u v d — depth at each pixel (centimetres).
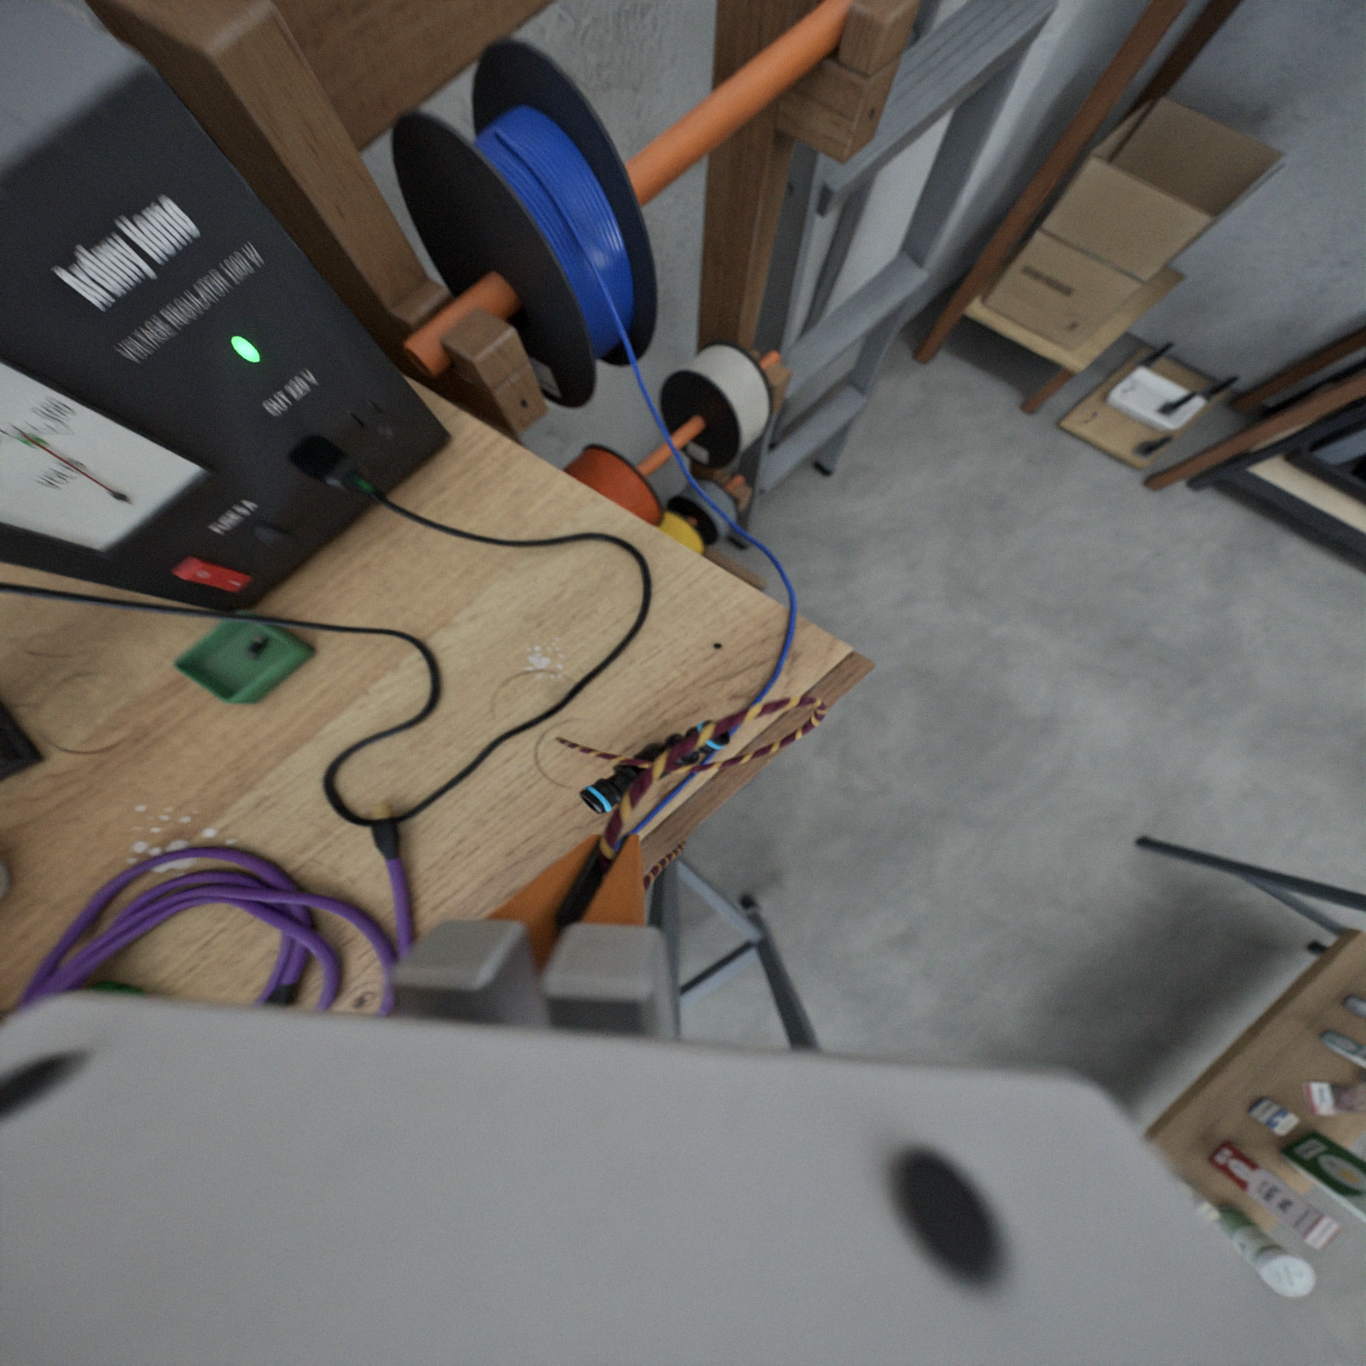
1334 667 106.5
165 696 22.1
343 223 18.9
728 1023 102.6
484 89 19.4
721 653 21.7
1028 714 107.2
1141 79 83.0
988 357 115.7
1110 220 78.3
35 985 19.1
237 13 13.8
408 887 21.0
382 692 21.9
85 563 15.8
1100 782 105.4
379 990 20.6
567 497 22.6
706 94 37.1
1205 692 106.7
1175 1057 99.6
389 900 21.0
